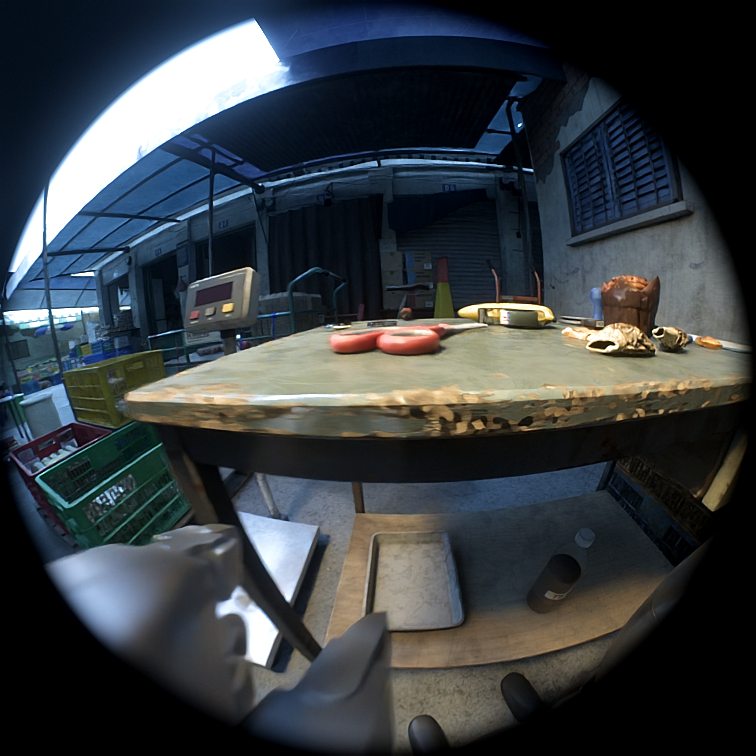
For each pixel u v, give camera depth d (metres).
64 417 1.926
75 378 0.750
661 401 0.068
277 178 2.954
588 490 0.845
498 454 0.097
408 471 0.103
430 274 3.228
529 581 0.391
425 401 0.082
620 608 0.245
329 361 0.143
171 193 2.419
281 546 0.680
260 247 3.725
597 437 0.089
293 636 0.197
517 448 0.095
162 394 0.099
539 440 0.093
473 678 0.314
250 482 1.155
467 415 0.081
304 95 1.228
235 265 5.678
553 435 0.091
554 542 0.471
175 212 3.125
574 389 0.075
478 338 0.206
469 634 0.310
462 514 0.646
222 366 0.156
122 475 0.501
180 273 3.996
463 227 3.490
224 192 3.277
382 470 0.105
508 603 0.355
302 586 0.619
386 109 1.515
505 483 1.035
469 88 1.154
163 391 0.104
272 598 0.175
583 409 0.075
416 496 1.042
